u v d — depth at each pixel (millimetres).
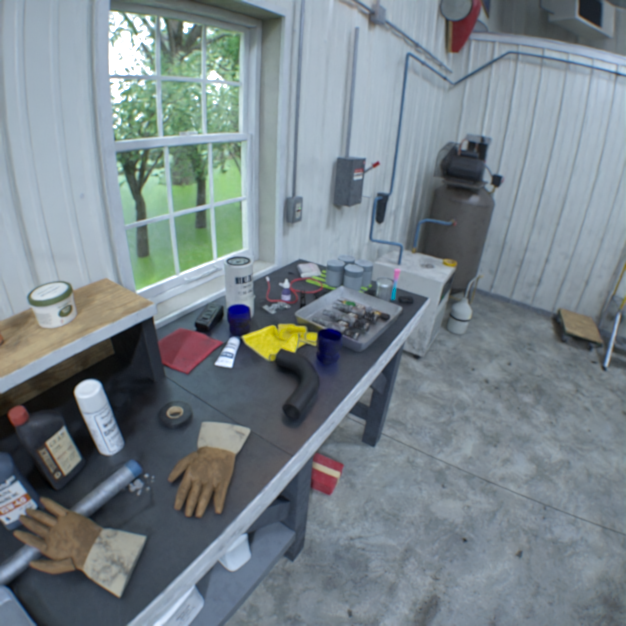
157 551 601
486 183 3233
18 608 427
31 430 596
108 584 506
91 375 1032
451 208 3085
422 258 2878
